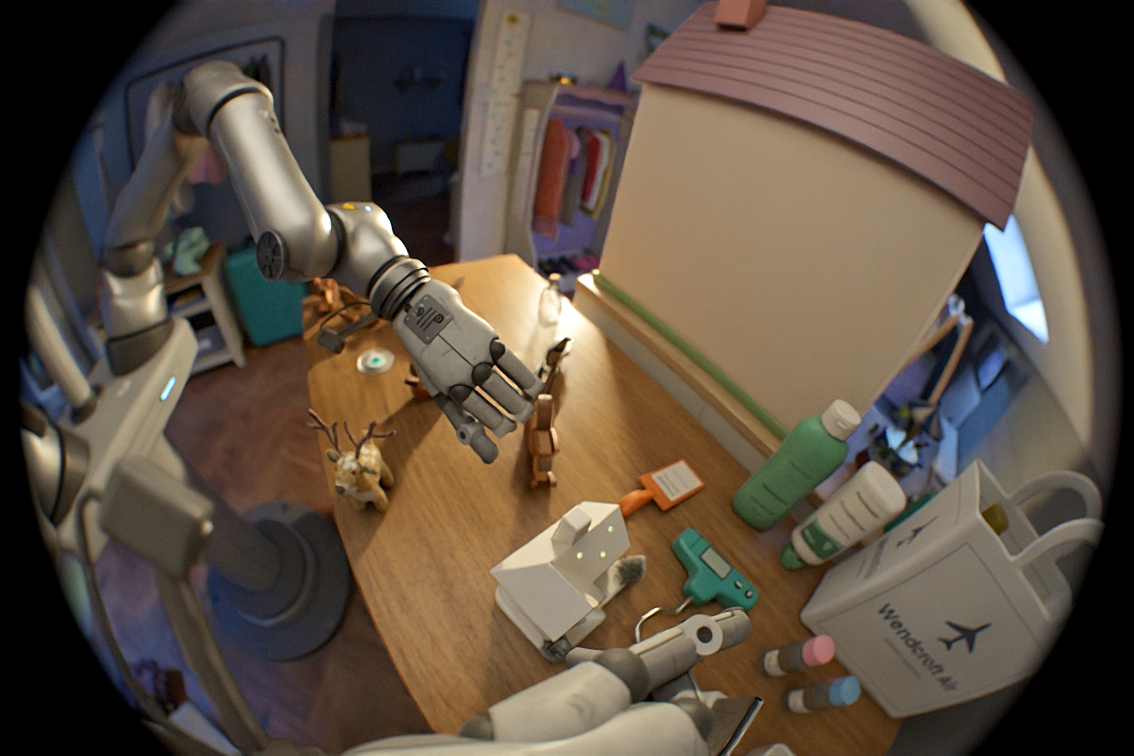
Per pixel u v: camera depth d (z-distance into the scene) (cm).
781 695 26.1
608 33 149.6
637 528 41.6
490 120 159.5
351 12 219.1
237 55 117.6
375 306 29.5
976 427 87.8
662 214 57.2
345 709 57.3
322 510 99.7
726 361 56.3
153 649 39.0
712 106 41.5
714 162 45.6
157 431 31.6
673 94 45.4
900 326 31.8
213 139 18.1
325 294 56.8
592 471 46.9
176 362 37.7
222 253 117.7
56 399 60.2
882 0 36.2
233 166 19.1
